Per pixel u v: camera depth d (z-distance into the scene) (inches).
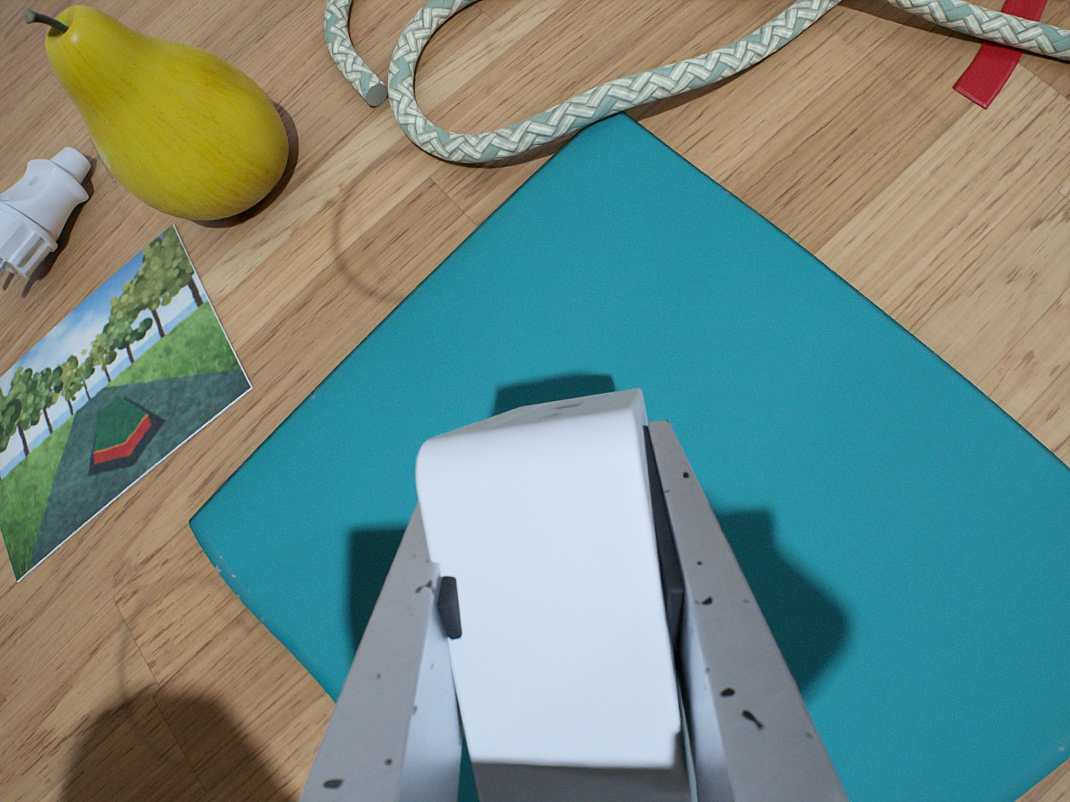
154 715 8.45
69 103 11.97
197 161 8.23
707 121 8.99
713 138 8.91
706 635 2.38
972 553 6.46
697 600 2.53
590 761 2.79
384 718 2.20
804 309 7.34
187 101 7.81
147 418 9.56
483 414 7.97
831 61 8.86
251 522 8.16
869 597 6.79
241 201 9.27
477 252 8.33
